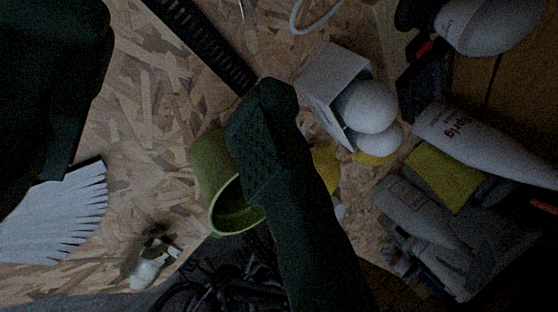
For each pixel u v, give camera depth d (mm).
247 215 318
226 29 262
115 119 249
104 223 303
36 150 54
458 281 739
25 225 251
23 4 65
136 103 252
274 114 103
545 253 1069
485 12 290
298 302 77
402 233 828
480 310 1198
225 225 296
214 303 1908
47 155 63
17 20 66
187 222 380
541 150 617
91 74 67
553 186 515
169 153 301
